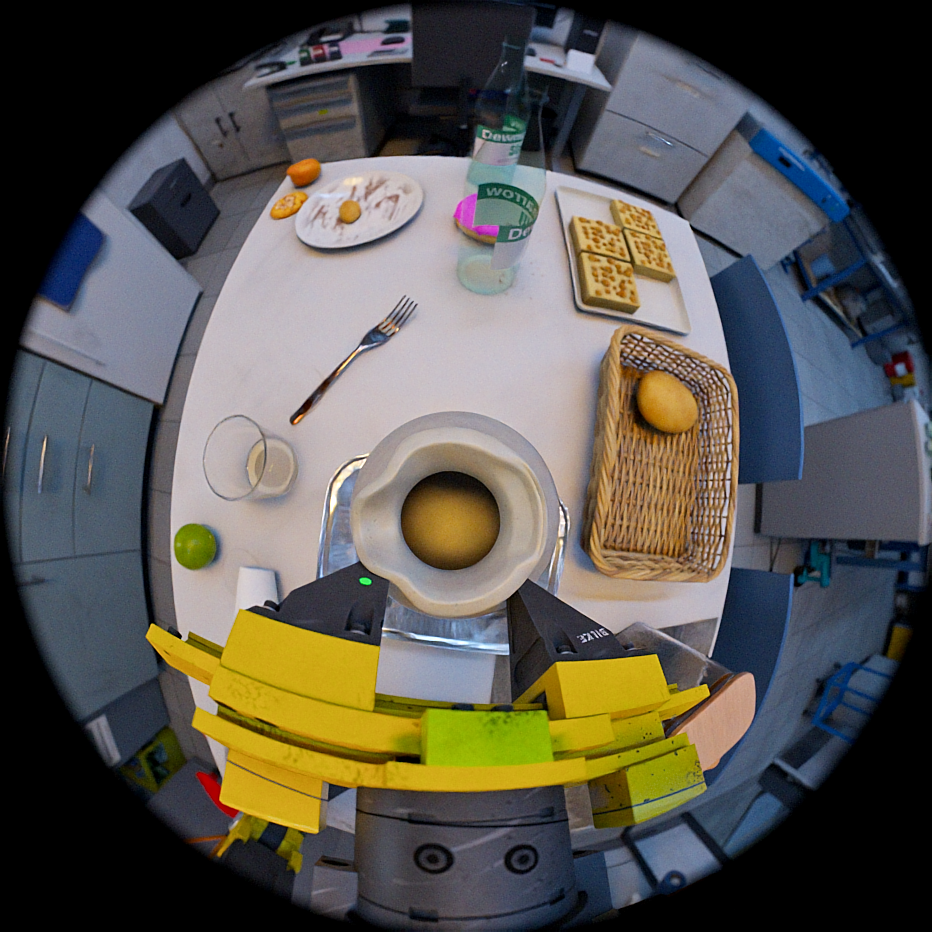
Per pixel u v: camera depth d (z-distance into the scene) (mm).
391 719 65
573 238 404
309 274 380
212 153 868
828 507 738
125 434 772
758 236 1090
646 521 378
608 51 538
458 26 351
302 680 67
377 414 371
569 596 370
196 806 538
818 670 1205
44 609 316
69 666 348
